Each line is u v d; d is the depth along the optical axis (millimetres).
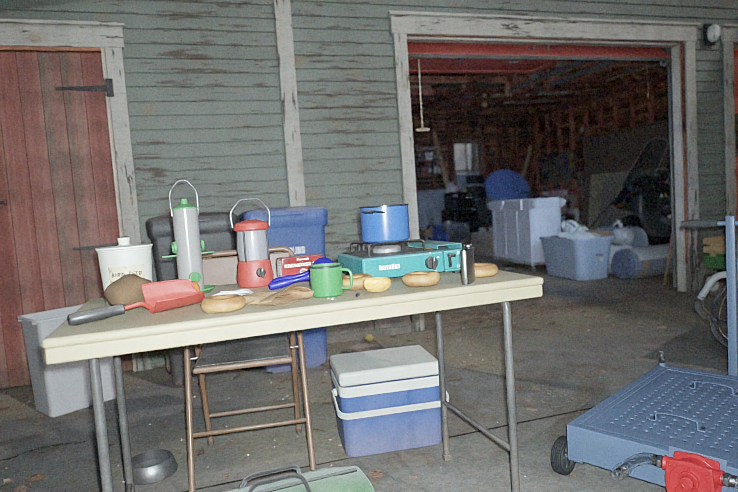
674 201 4952
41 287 3314
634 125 9576
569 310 4409
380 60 3869
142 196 3455
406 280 1456
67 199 3330
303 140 3738
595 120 10533
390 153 3922
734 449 1576
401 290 1424
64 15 3282
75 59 3305
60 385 2763
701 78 4711
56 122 3292
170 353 3034
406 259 1599
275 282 1582
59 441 2440
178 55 3474
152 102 3451
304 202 3733
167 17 3450
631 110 9540
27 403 3001
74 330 1186
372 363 2151
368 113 3861
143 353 3481
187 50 3492
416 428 2118
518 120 12270
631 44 4539
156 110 3454
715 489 1424
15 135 3233
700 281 4791
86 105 3335
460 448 2103
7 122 3218
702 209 4792
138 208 3454
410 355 2227
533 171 12174
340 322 1314
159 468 2013
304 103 3724
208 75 3539
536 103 11268
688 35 4613
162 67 3451
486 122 12042
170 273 2977
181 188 3525
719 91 4772
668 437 1679
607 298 4788
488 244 8721
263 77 3640
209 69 3533
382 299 1342
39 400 2818
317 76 3741
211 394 2940
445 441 1997
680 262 4840
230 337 1233
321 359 3292
